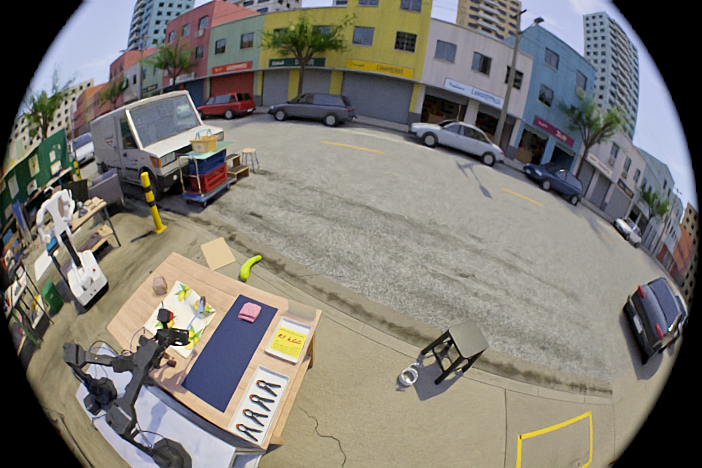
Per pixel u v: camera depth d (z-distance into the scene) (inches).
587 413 31.46
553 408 42.40
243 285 49.48
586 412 32.26
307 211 133.61
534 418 42.01
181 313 39.06
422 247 119.44
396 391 58.04
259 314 43.99
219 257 93.28
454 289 96.42
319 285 90.37
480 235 138.62
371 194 162.59
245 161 191.89
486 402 52.42
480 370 63.25
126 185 138.62
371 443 43.78
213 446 19.79
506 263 116.91
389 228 130.04
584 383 45.61
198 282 47.20
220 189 130.59
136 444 8.68
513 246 133.88
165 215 112.10
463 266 110.39
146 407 19.82
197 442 19.23
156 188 113.49
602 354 54.60
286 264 97.13
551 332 74.58
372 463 38.44
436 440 43.62
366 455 40.56
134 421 9.88
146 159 101.22
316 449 40.97
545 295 96.05
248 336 39.32
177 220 110.07
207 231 106.65
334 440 43.91
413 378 61.88
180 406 37.06
